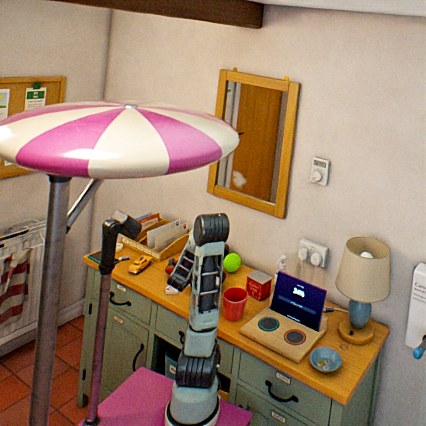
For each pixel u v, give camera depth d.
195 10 1.836
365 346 1.756
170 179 2.542
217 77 2.388
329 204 2.059
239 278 2.129
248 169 2.267
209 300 1.533
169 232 2.304
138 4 1.586
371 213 1.961
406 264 1.883
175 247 2.277
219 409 1.545
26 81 2.379
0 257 2.273
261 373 1.684
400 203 1.899
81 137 0.918
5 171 2.348
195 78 2.462
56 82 2.529
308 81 2.121
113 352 2.094
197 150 1.005
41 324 0.977
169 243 2.303
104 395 2.108
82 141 0.907
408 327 1.778
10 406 2.157
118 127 0.982
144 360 1.983
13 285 2.263
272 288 2.078
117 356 2.080
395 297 1.904
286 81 2.150
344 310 1.966
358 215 1.990
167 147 0.962
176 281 1.773
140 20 2.678
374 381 1.870
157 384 1.661
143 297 1.992
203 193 2.423
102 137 0.929
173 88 2.541
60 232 0.977
